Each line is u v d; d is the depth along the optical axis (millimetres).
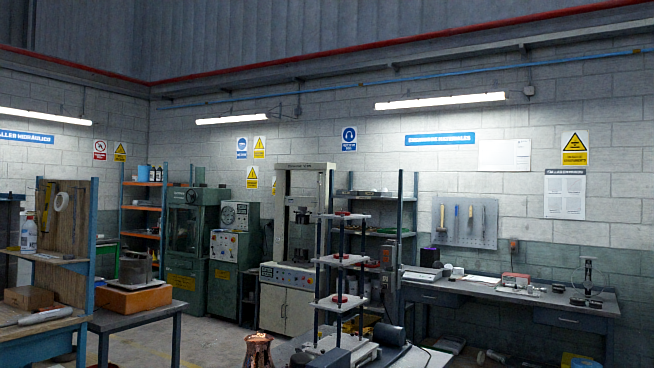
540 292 3232
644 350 3185
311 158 4885
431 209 4103
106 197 5997
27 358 2103
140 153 6440
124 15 7166
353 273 4536
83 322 2288
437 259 3888
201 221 5110
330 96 4775
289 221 4784
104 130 5958
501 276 3408
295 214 4978
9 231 2572
